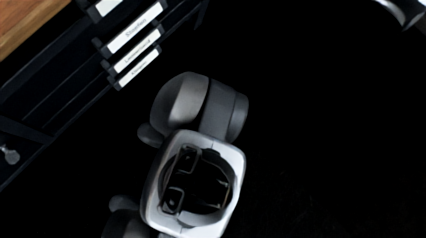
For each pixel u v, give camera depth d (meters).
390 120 1.375
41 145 0.961
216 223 0.439
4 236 1.130
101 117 1.230
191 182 0.438
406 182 1.349
